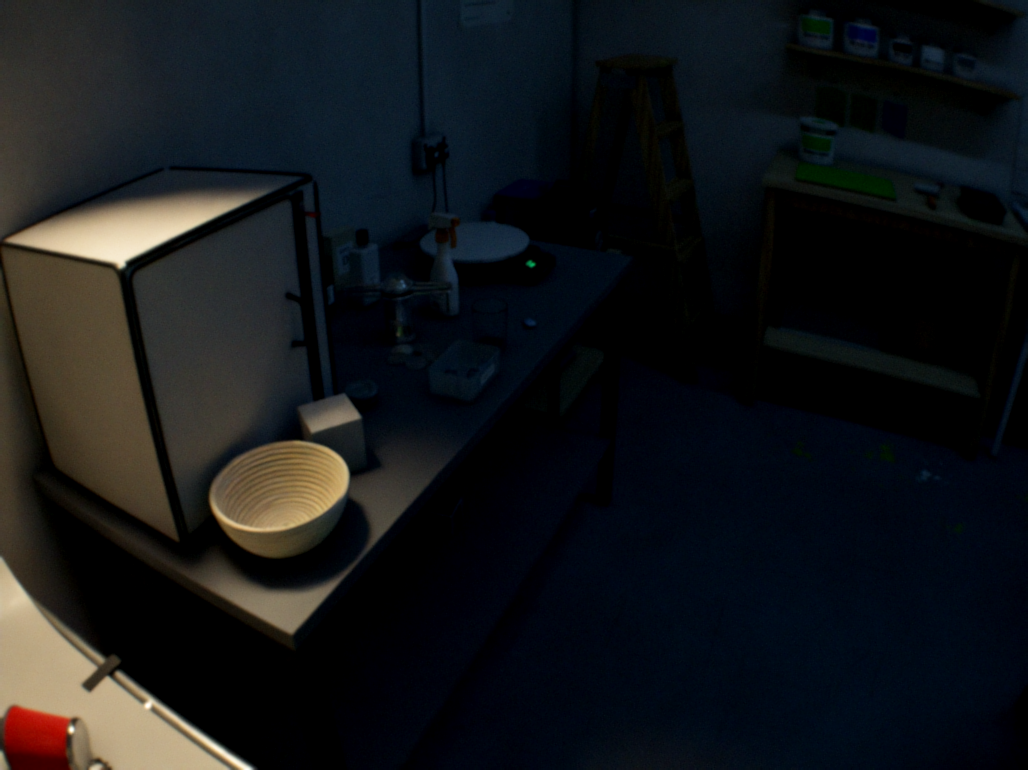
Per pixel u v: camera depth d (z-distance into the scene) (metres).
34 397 1.165
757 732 1.651
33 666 0.922
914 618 1.913
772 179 2.549
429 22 2.212
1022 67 2.376
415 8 2.126
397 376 1.531
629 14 3.127
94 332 0.965
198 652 1.565
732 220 3.304
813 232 3.142
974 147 2.627
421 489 1.209
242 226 1.075
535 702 1.774
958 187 2.707
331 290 1.773
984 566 2.059
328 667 1.554
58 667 0.930
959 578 2.028
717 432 2.800
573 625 1.996
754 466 2.605
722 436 2.776
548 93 3.149
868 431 2.776
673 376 3.176
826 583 2.076
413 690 1.508
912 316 2.712
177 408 1.017
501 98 2.760
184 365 1.017
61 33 1.095
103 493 1.150
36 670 0.917
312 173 1.875
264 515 1.135
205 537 1.096
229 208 1.067
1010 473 2.476
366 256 1.779
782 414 2.900
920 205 2.384
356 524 1.133
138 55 1.279
